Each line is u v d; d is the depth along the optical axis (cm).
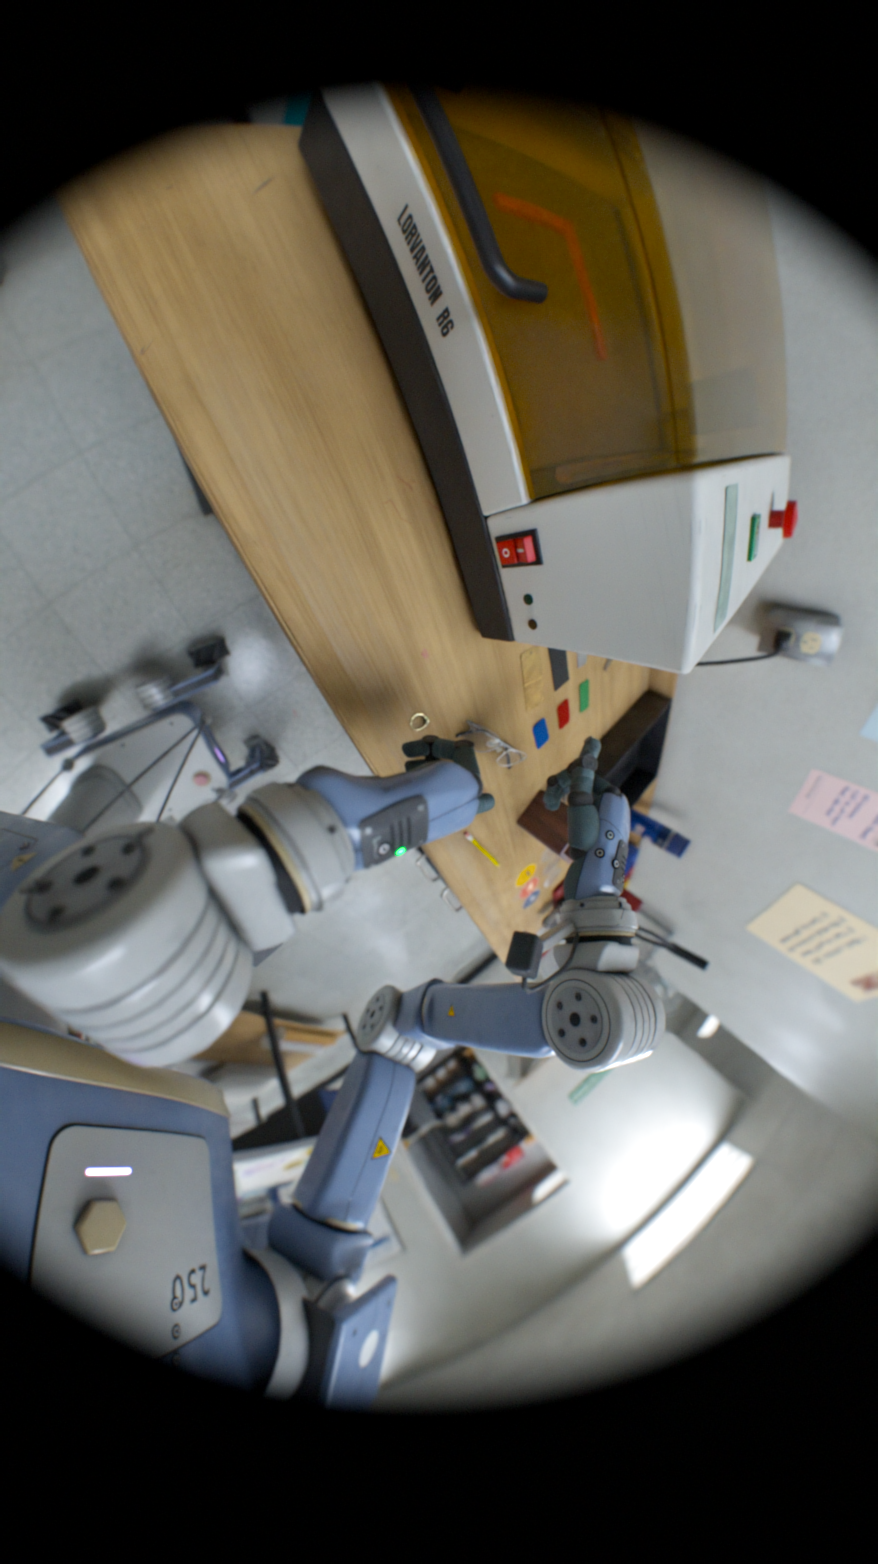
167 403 12.2
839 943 44.1
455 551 27.3
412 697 31.3
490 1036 21.6
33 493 44.4
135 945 5.9
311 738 117.1
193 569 75.5
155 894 6.9
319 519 20.5
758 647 37.7
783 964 62.7
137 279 7.2
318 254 10.7
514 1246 113.8
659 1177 121.0
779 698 41.5
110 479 53.9
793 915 54.9
